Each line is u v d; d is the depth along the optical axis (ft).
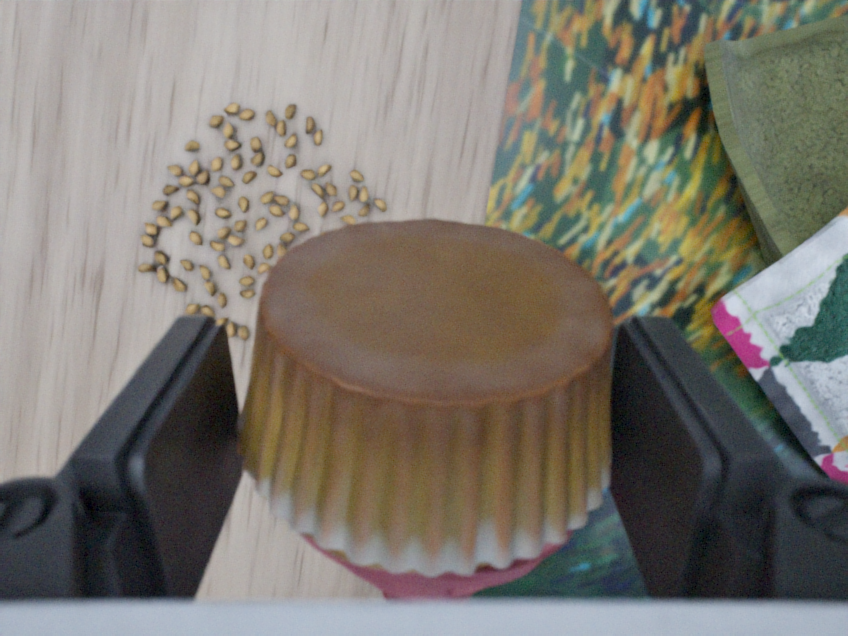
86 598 0.237
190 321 0.344
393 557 0.300
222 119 0.621
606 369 0.321
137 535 0.262
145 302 0.643
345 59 0.627
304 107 0.630
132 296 0.641
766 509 0.254
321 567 0.684
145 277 0.640
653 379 0.304
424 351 0.299
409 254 0.378
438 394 0.274
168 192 0.623
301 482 0.307
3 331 0.639
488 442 0.285
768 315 0.589
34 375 0.645
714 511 0.256
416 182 0.643
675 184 0.655
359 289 0.342
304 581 0.684
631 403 0.336
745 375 0.682
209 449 0.330
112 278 0.639
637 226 0.658
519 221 0.651
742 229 0.664
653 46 0.638
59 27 0.610
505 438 0.283
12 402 0.647
